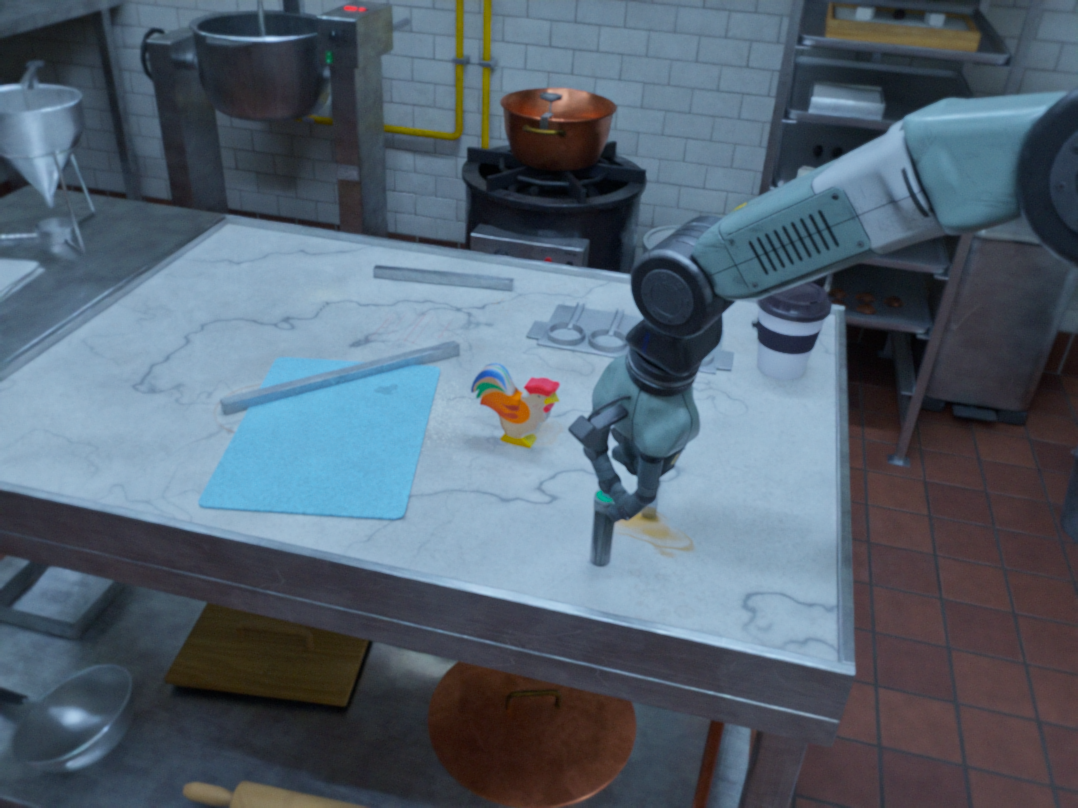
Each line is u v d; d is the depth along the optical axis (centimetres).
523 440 113.4
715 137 306.7
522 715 153.1
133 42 340.6
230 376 124.3
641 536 101.2
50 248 151.8
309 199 355.1
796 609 93.1
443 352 129.9
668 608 92.4
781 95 229.2
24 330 129.5
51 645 164.2
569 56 305.2
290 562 95.8
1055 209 48.8
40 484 103.9
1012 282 267.9
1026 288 267.8
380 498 104.0
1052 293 266.7
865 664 206.7
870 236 58.4
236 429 114.4
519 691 152.7
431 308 143.0
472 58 313.3
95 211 163.2
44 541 104.0
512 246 265.8
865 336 328.1
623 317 142.6
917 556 237.3
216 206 322.5
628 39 298.1
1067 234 48.9
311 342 132.8
